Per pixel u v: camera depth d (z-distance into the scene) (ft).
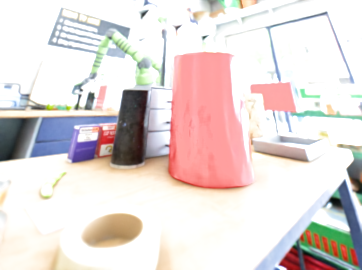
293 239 1.235
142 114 1.902
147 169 1.670
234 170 1.395
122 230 0.832
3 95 4.985
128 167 1.671
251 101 3.084
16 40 6.171
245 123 1.643
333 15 9.367
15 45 6.144
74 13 7.758
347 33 8.737
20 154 4.652
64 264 0.611
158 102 2.263
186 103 1.649
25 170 1.555
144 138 1.852
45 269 0.658
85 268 0.584
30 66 6.238
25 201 1.088
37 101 5.773
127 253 0.627
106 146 2.046
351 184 6.354
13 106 4.785
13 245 0.761
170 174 1.545
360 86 7.716
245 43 12.442
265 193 1.285
